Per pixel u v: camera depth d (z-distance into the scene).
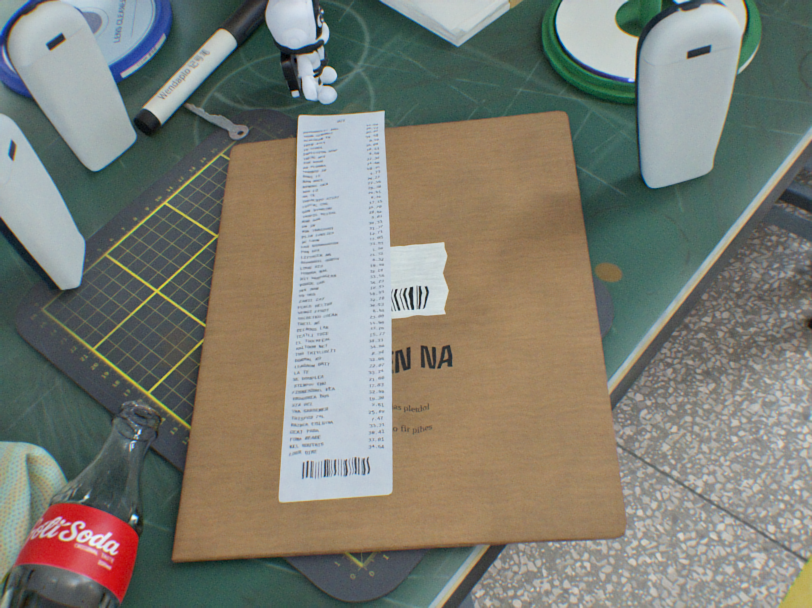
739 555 1.202
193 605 0.458
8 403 0.545
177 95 0.661
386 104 0.641
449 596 0.445
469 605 0.523
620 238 0.546
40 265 0.556
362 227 0.571
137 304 0.569
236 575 0.463
